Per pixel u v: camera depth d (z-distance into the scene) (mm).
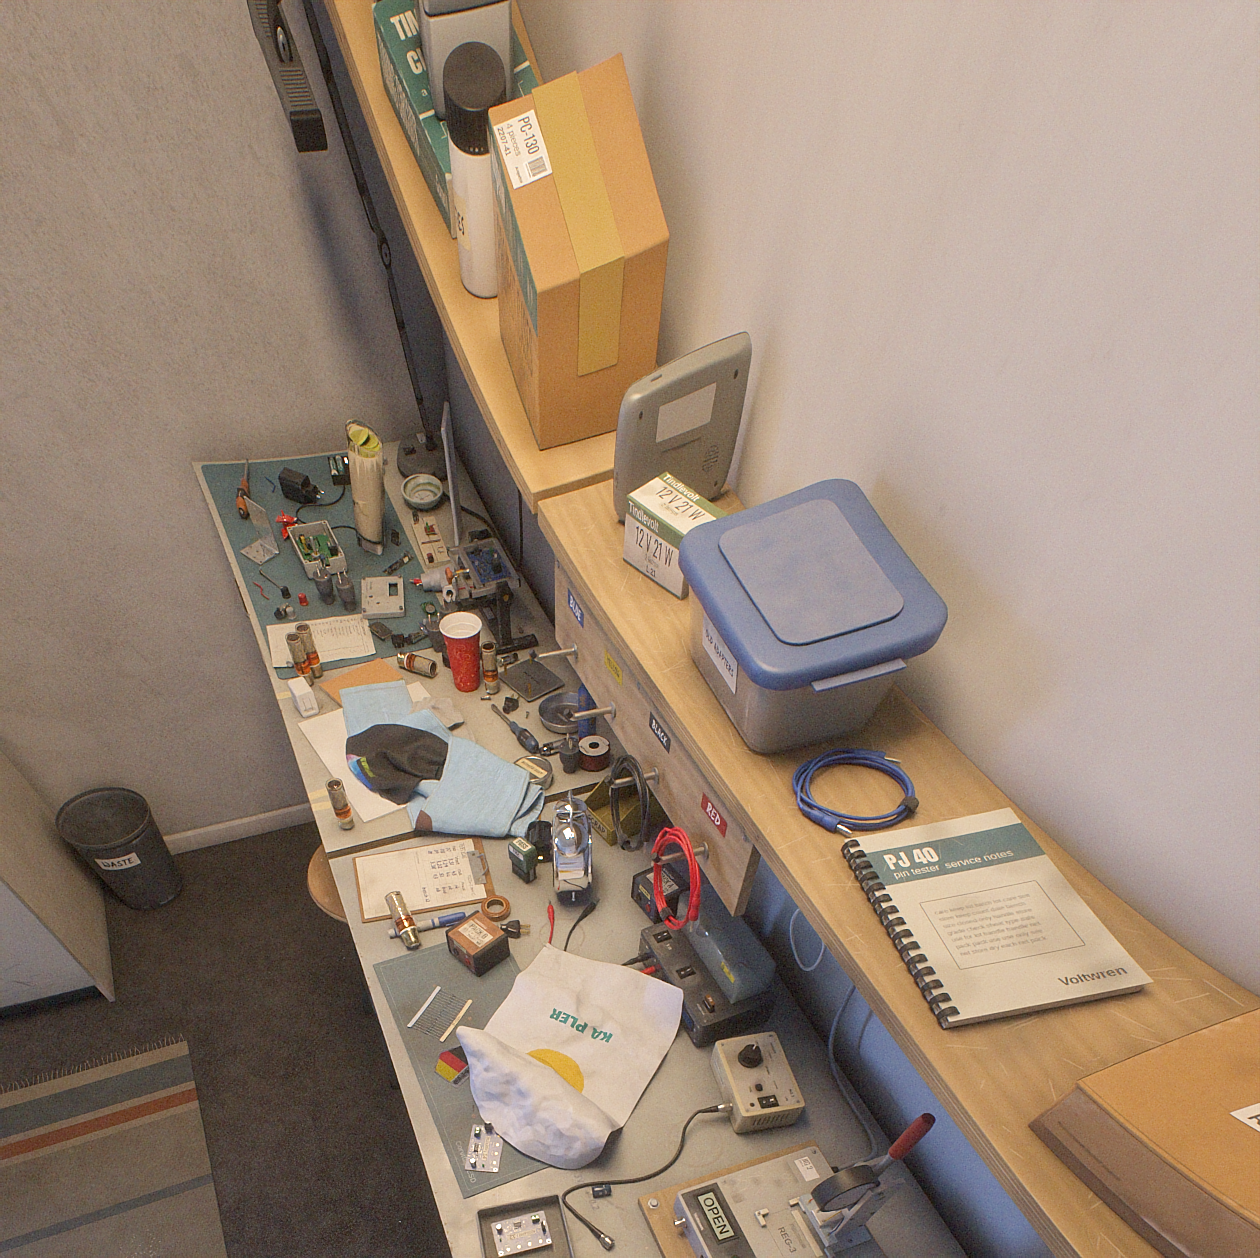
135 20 1677
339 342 1853
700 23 973
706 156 968
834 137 815
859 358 783
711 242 964
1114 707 610
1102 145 635
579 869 1139
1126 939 611
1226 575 562
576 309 962
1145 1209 479
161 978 2325
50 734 2210
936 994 579
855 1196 762
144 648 2107
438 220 1201
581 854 1118
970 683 706
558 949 1175
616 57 1054
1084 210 638
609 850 1282
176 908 2467
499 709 1479
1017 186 675
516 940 1192
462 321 1130
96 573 1986
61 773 2294
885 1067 990
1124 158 624
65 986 2165
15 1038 2229
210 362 1828
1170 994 583
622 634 845
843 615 670
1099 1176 496
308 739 1446
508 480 1690
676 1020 1077
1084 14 655
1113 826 624
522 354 1022
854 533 720
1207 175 591
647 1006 1103
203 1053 2184
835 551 711
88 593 2008
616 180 995
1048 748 655
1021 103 680
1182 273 592
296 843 2599
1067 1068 556
